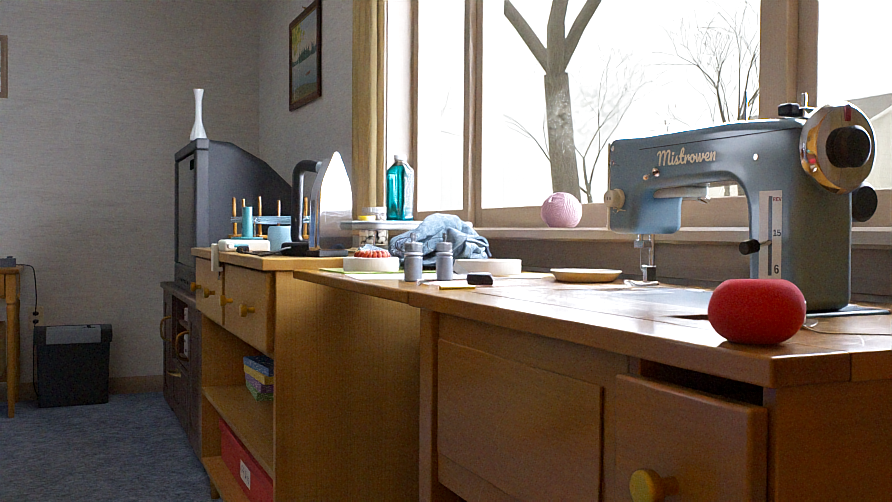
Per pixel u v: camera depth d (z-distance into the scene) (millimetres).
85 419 3757
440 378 1038
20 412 3890
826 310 853
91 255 4283
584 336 719
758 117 1391
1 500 2632
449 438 1014
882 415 588
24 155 4152
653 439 637
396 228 1827
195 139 3020
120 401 4154
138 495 2692
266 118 4436
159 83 4396
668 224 1082
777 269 843
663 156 1004
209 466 2567
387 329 1801
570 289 1153
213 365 2676
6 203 4125
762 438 551
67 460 3092
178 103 4436
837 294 844
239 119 4563
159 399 4210
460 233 1620
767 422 553
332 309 1752
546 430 807
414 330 1826
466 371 970
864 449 581
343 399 1766
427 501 1061
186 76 4449
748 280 585
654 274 1110
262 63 4526
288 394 1719
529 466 837
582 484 751
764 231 858
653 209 1071
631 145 1061
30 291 4175
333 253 1791
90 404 4066
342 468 1768
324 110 3426
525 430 845
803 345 584
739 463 555
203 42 4480
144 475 2911
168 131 4419
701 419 588
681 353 605
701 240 1249
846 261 848
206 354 2667
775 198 845
